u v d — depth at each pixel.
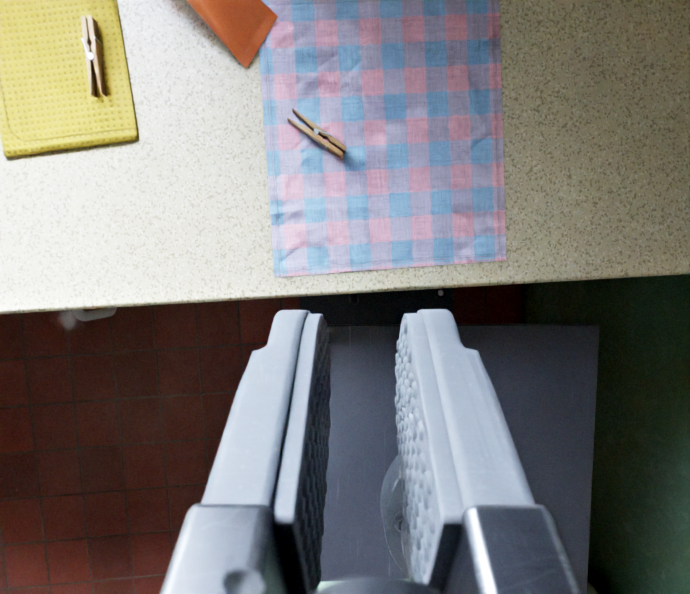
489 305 1.370
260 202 0.428
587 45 0.435
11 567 1.347
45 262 0.420
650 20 0.436
